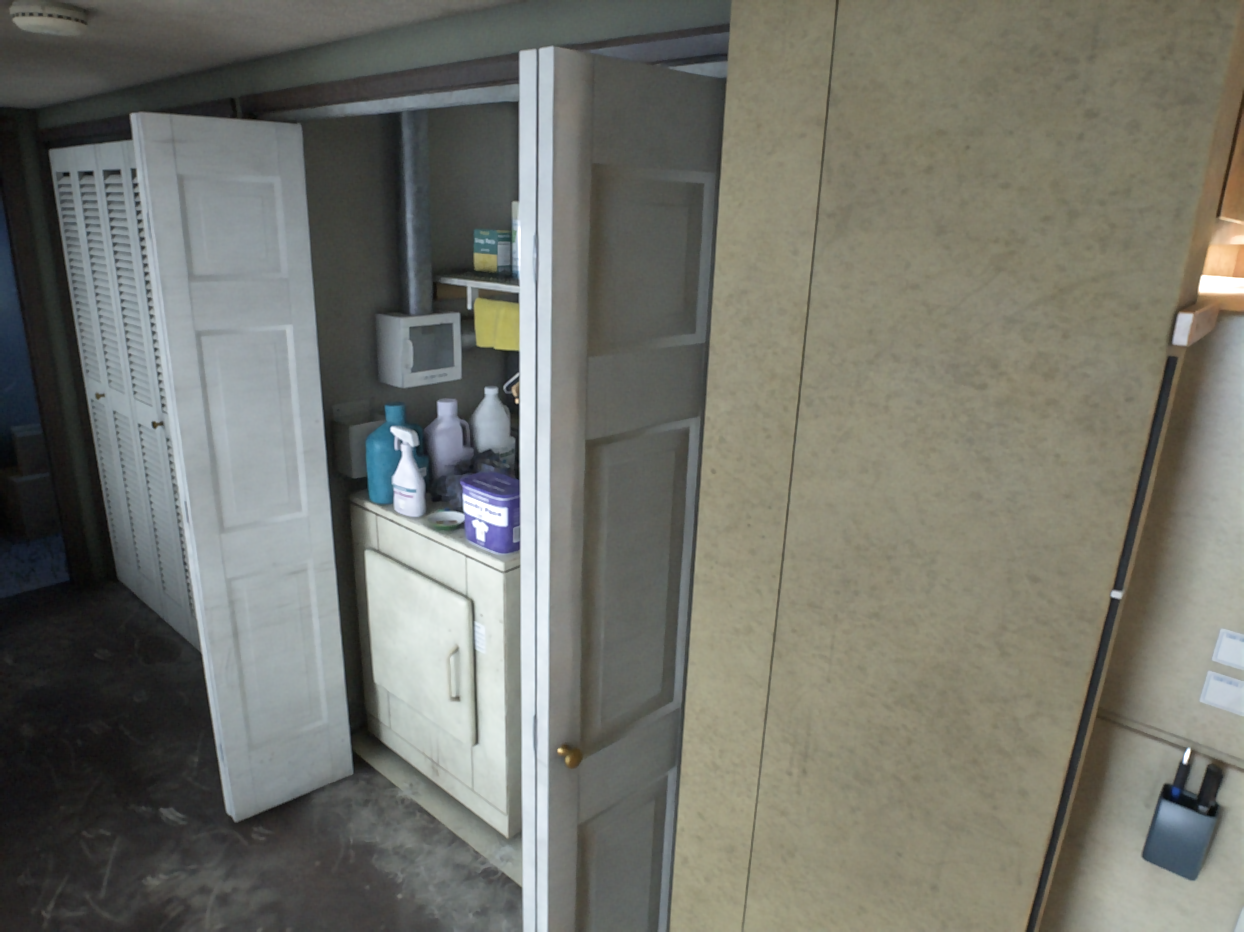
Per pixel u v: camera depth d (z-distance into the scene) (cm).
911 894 91.1
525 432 113.9
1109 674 90.6
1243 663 81.5
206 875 221.8
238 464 214.5
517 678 222.0
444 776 252.0
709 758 107.9
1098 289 66.7
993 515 76.4
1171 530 83.6
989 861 83.9
